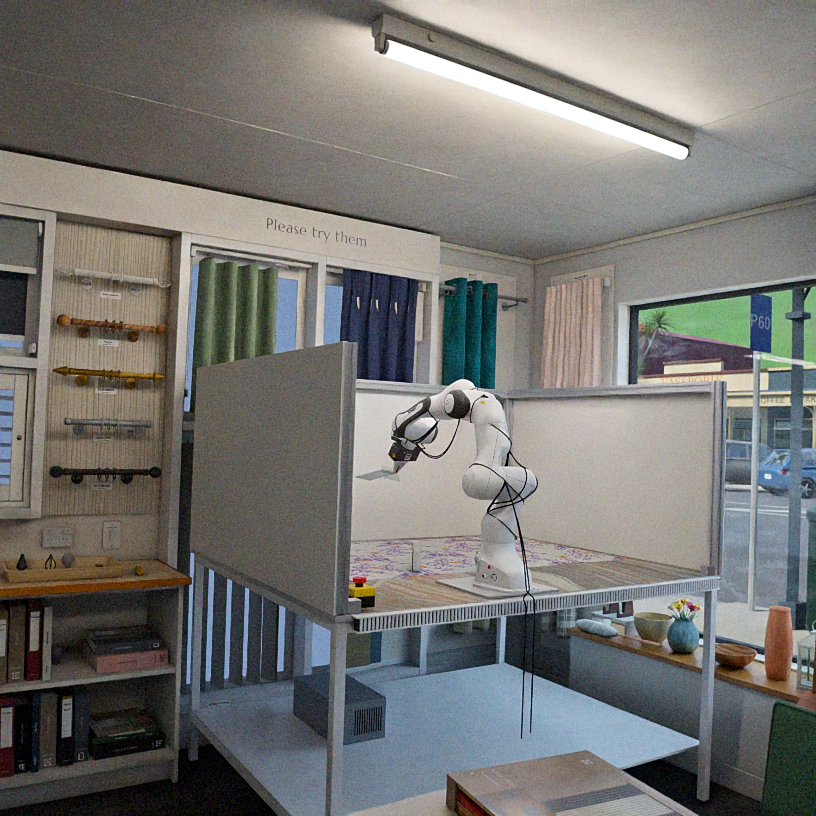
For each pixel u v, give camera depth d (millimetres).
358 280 3799
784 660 3041
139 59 2221
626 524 3378
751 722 3028
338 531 2112
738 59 2096
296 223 3611
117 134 2810
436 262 4043
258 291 3608
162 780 3006
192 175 3257
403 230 3933
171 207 3294
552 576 2825
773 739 1583
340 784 2116
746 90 2280
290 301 3736
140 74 2319
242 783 3014
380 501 3681
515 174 3119
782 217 3326
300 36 2070
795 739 1534
